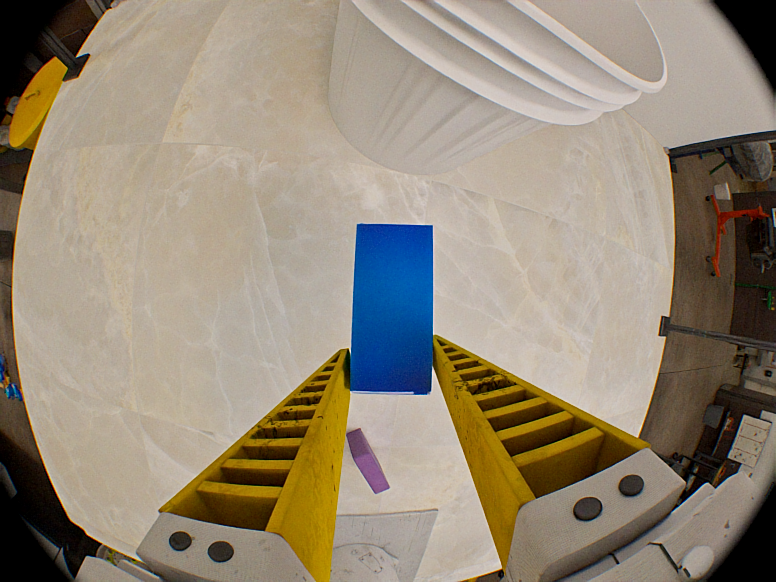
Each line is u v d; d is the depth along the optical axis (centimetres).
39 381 28.9
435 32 15.3
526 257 51.3
